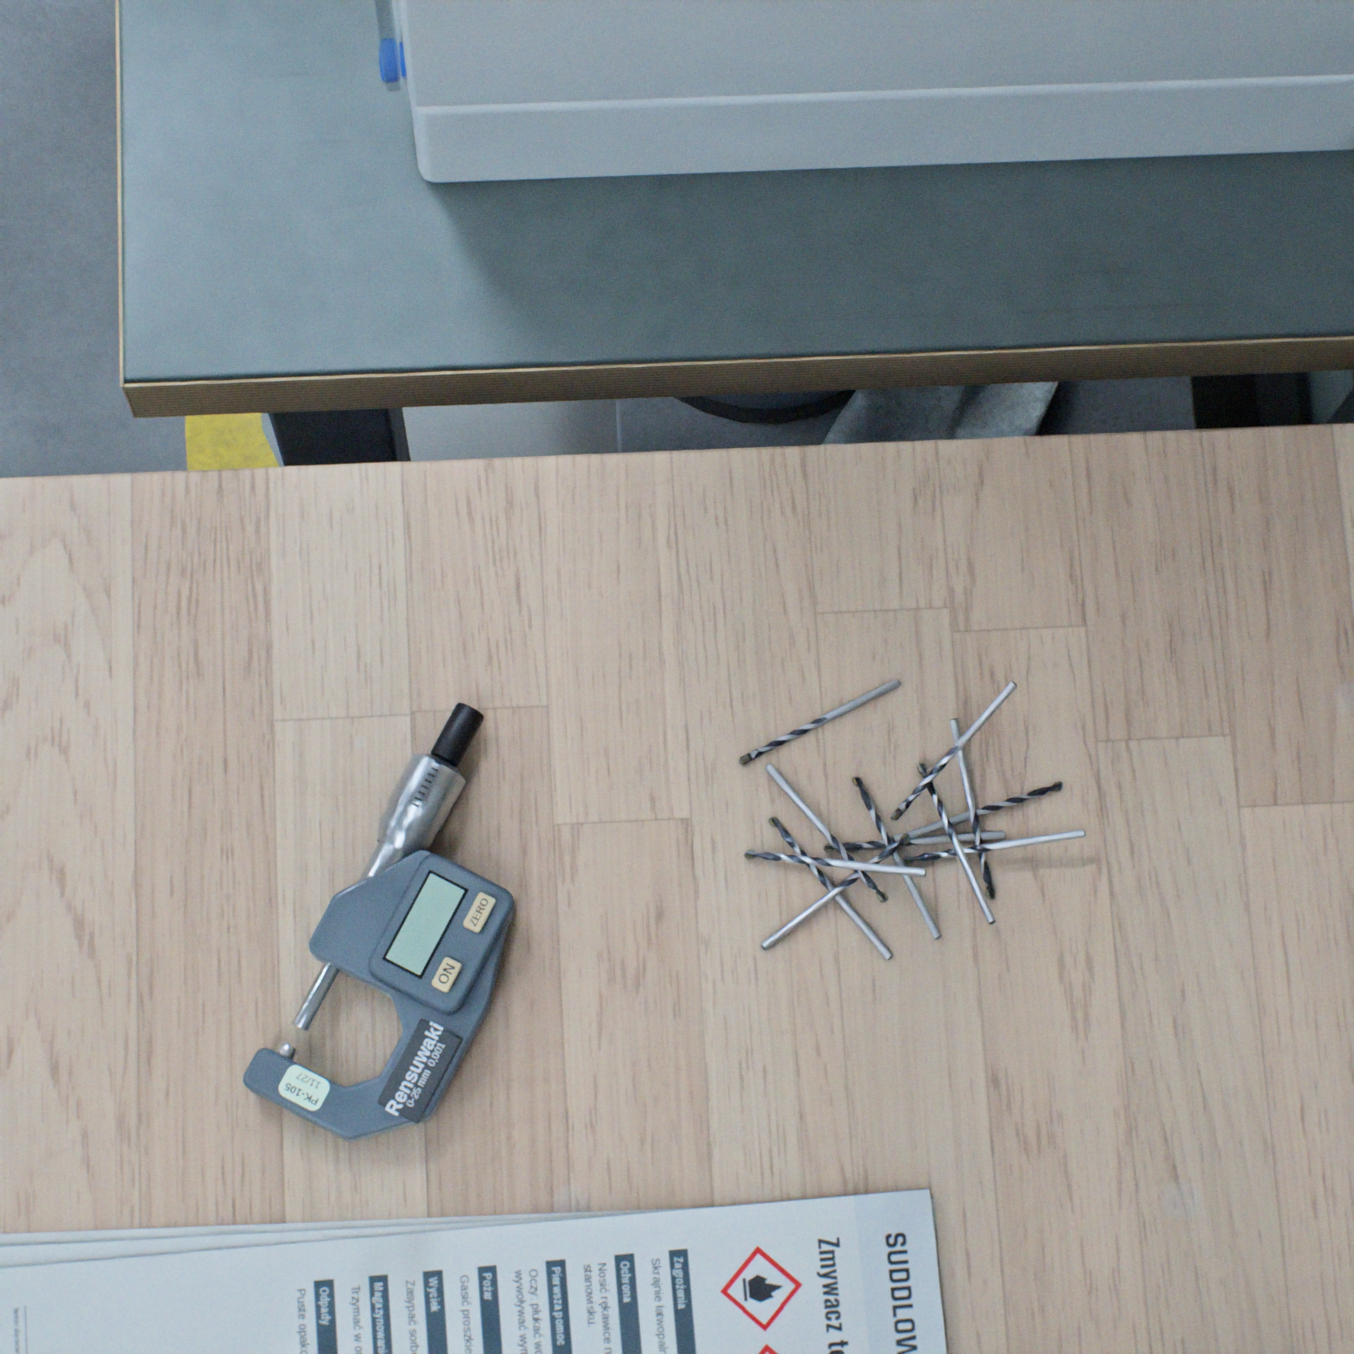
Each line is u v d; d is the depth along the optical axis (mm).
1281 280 1114
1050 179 1120
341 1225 940
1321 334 1111
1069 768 985
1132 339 1107
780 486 1004
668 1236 940
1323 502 1010
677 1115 953
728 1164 950
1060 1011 966
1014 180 1120
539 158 1088
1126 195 1120
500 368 1098
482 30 984
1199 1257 949
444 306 1099
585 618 991
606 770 979
